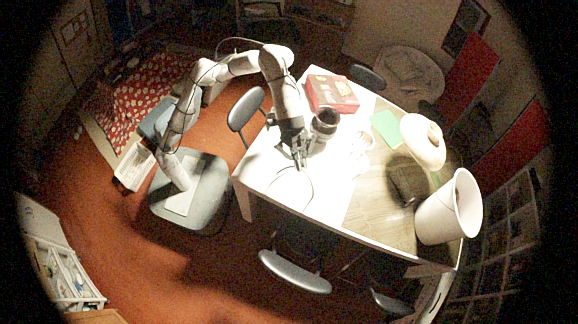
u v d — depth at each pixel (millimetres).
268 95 1865
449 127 1891
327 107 711
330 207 657
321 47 2163
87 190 1091
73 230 825
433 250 588
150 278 923
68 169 1098
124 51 1522
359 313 978
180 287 952
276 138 770
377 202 683
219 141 1546
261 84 1938
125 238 1019
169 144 772
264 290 1044
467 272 975
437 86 1467
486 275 620
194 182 1036
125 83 1360
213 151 1495
